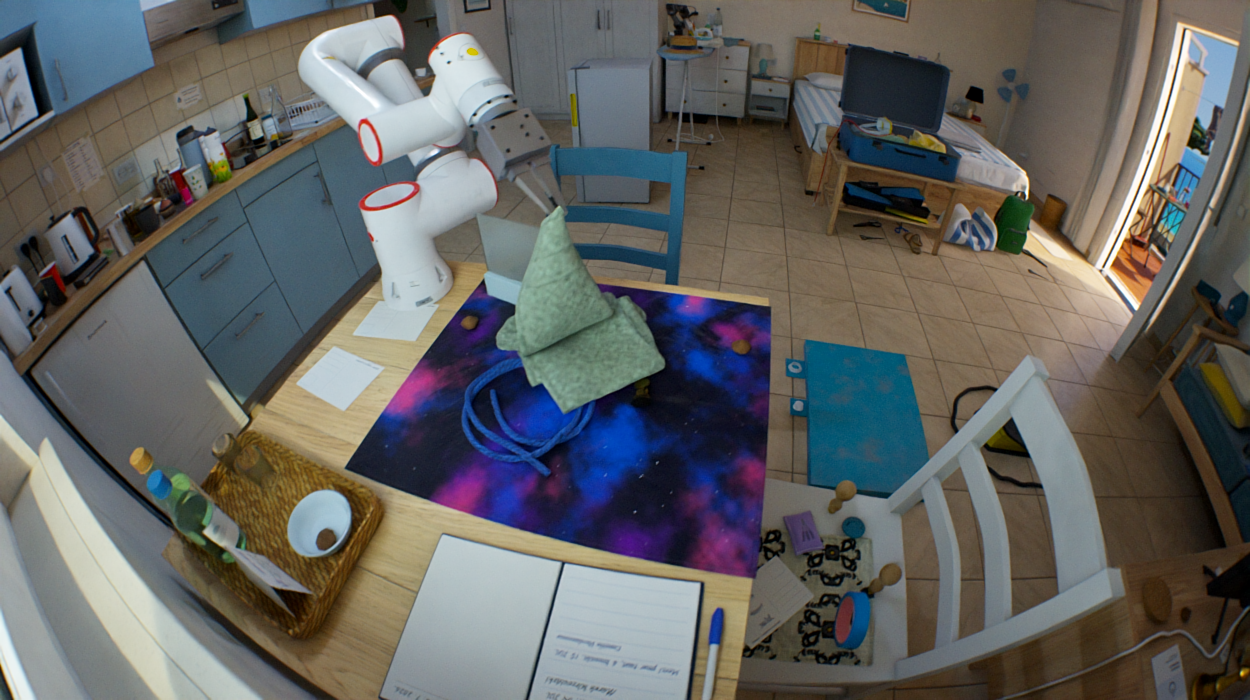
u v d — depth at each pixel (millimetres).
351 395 664
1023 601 915
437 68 559
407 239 754
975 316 1938
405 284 800
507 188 3091
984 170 2399
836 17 3510
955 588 524
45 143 672
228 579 403
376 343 758
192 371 1198
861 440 1402
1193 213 996
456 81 550
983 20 2961
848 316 1951
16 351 522
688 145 3703
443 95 588
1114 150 1915
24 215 657
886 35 3462
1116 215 2082
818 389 1582
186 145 1065
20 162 581
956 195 2092
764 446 584
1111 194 2105
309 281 1776
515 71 4139
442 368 708
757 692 885
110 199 1053
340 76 616
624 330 722
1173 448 1150
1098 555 287
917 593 1020
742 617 419
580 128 2503
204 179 1140
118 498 638
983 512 536
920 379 1643
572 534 500
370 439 599
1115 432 1301
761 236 2493
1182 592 342
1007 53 3067
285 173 1516
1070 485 382
